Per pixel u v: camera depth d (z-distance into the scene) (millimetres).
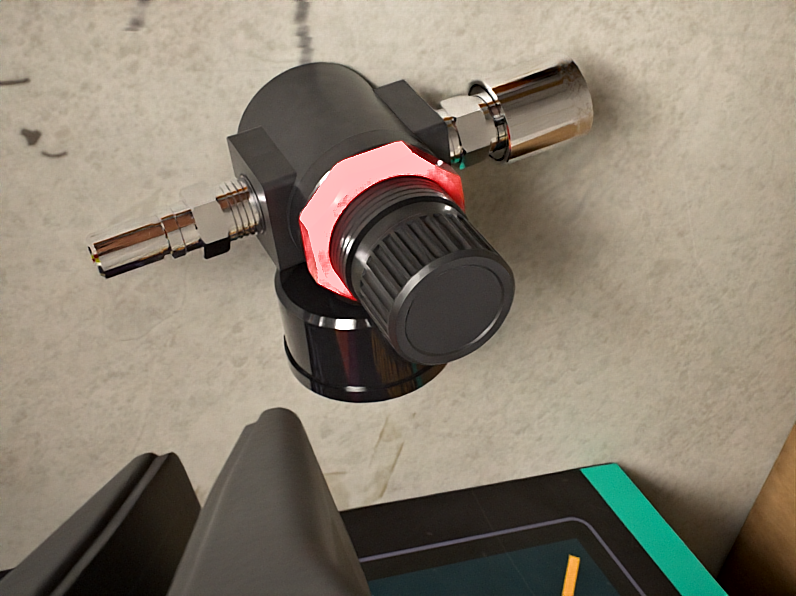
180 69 270
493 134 282
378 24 285
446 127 269
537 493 402
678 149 352
